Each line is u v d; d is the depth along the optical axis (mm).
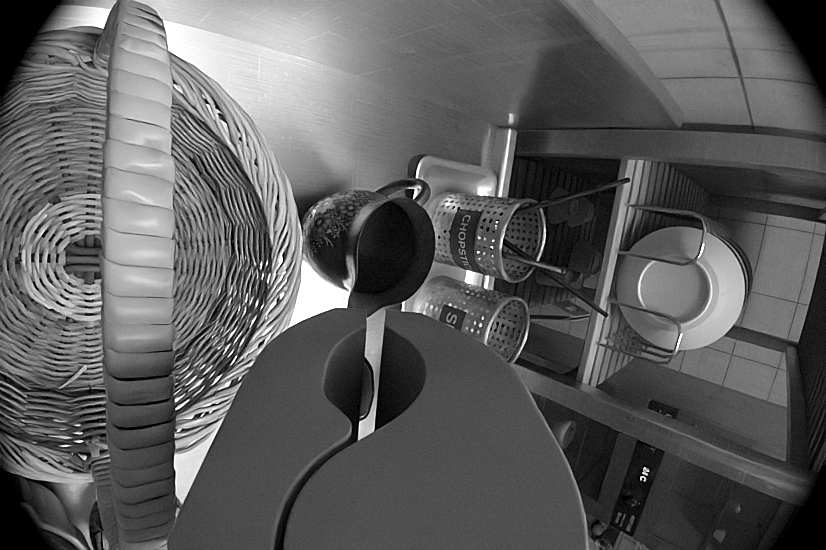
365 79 411
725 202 1128
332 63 368
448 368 94
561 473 65
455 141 529
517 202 441
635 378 1687
